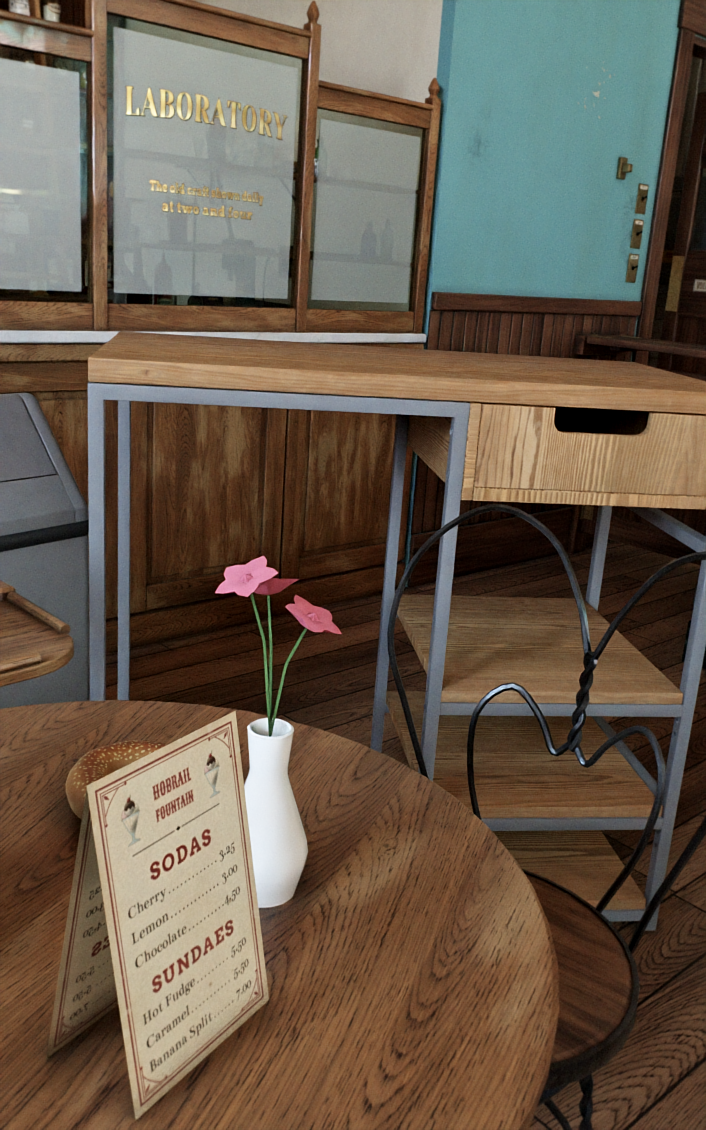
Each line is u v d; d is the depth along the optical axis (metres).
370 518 3.569
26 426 1.968
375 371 1.545
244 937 0.553
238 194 2.897
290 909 0.654
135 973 0.485
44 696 1.997
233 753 0.542
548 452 1.585
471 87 3.370
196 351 1.651
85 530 1.974
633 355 4.386
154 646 3.056
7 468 1.893
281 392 1.516
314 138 3.002
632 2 3.804
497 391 1.550
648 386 1.616
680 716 1.758
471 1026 0.564
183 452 2.977
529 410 1.562
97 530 1.531
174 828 0.505
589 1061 0.943
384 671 2.182
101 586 1.557
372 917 0.652
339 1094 0.512
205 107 2.759
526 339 3.883
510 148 3.567
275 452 3.204
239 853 0.548
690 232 5.263
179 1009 0.512
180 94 2.701
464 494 1.590
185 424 2.957
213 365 1.484
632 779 1.902
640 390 1.579
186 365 1.479
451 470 1.576
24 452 1.936
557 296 3.949
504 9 3.381
